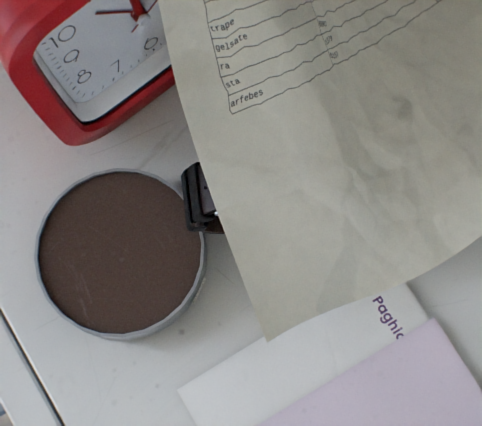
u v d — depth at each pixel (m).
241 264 0.387
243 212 0.379
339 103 0.400
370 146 0.406
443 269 0.429
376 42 0.435
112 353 0.429
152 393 0.424
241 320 0.429
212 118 0.367
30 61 0.355
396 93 0.427
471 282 0.427
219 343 0.427
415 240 0.408
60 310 0.419
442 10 0.450
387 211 0.402
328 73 0.400
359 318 0.424
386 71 0.430
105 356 0.429
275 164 0.378
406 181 0.410
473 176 0.415
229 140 0.371
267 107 0.375
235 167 0.373
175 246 0.423
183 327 0.430
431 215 0.411
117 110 0.438
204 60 0.362
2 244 0.442
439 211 0.411
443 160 0.417
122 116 0.442
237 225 0.380
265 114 0.375
